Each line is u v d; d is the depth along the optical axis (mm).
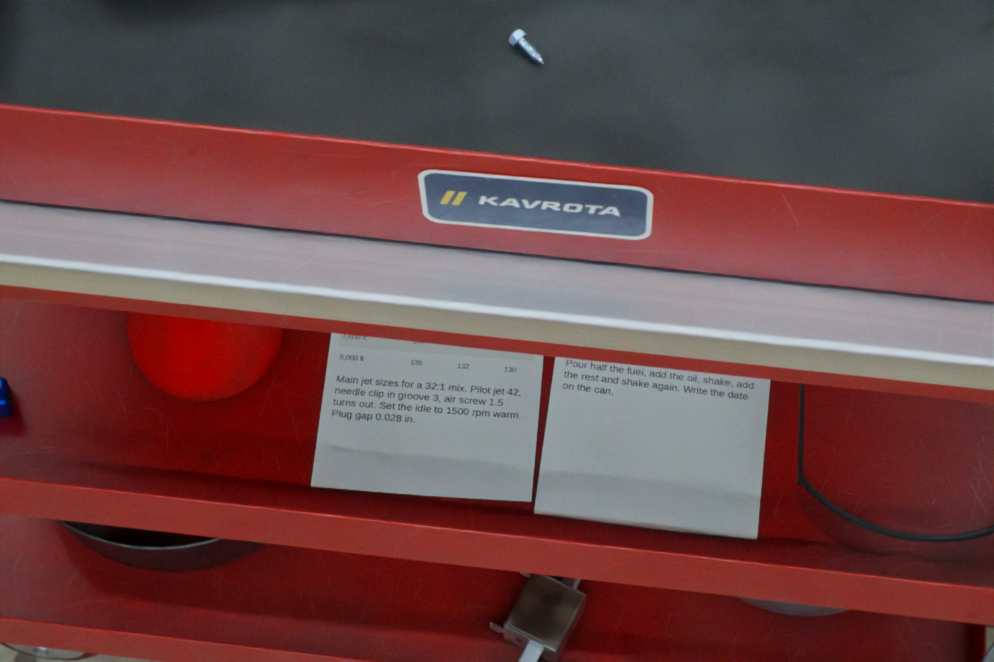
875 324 922
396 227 927
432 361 1353
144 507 1277
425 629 1562
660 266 929
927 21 974
